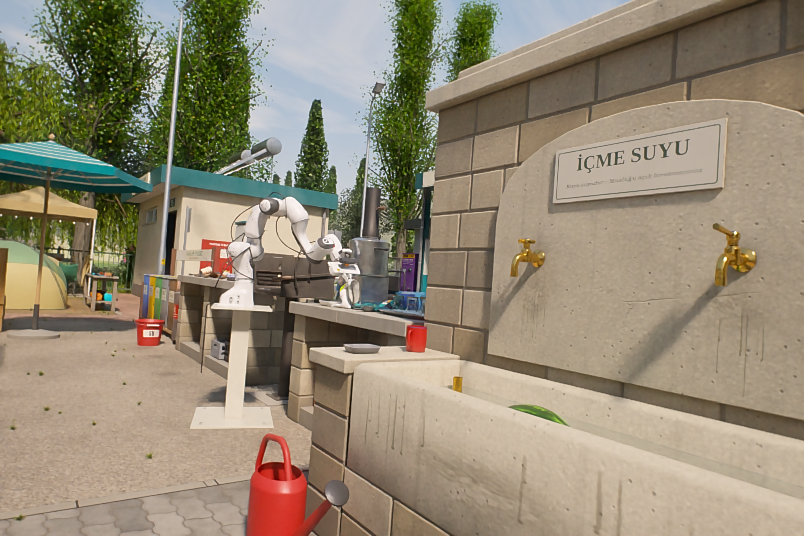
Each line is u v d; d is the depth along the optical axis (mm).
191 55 17601
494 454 1190
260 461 1859
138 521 1838
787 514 743
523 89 1850
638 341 1420
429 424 1380
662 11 1411
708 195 1303
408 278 13813
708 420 1241
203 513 1933
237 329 3169
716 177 1282
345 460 1726
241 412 3173
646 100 1472
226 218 11568
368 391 1626
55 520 1803
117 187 6776
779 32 1223
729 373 1235
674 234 1363
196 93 16280
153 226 13307
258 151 13693
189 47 16683
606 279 1512
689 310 1319
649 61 1477
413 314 2602
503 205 1859
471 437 1253
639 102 1489
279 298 4276
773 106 1203
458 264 2057
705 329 1285
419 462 1402
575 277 1596
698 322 1299
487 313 1910
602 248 1529
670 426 1294
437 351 2080
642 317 1416
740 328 1223
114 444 2595
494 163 1936
